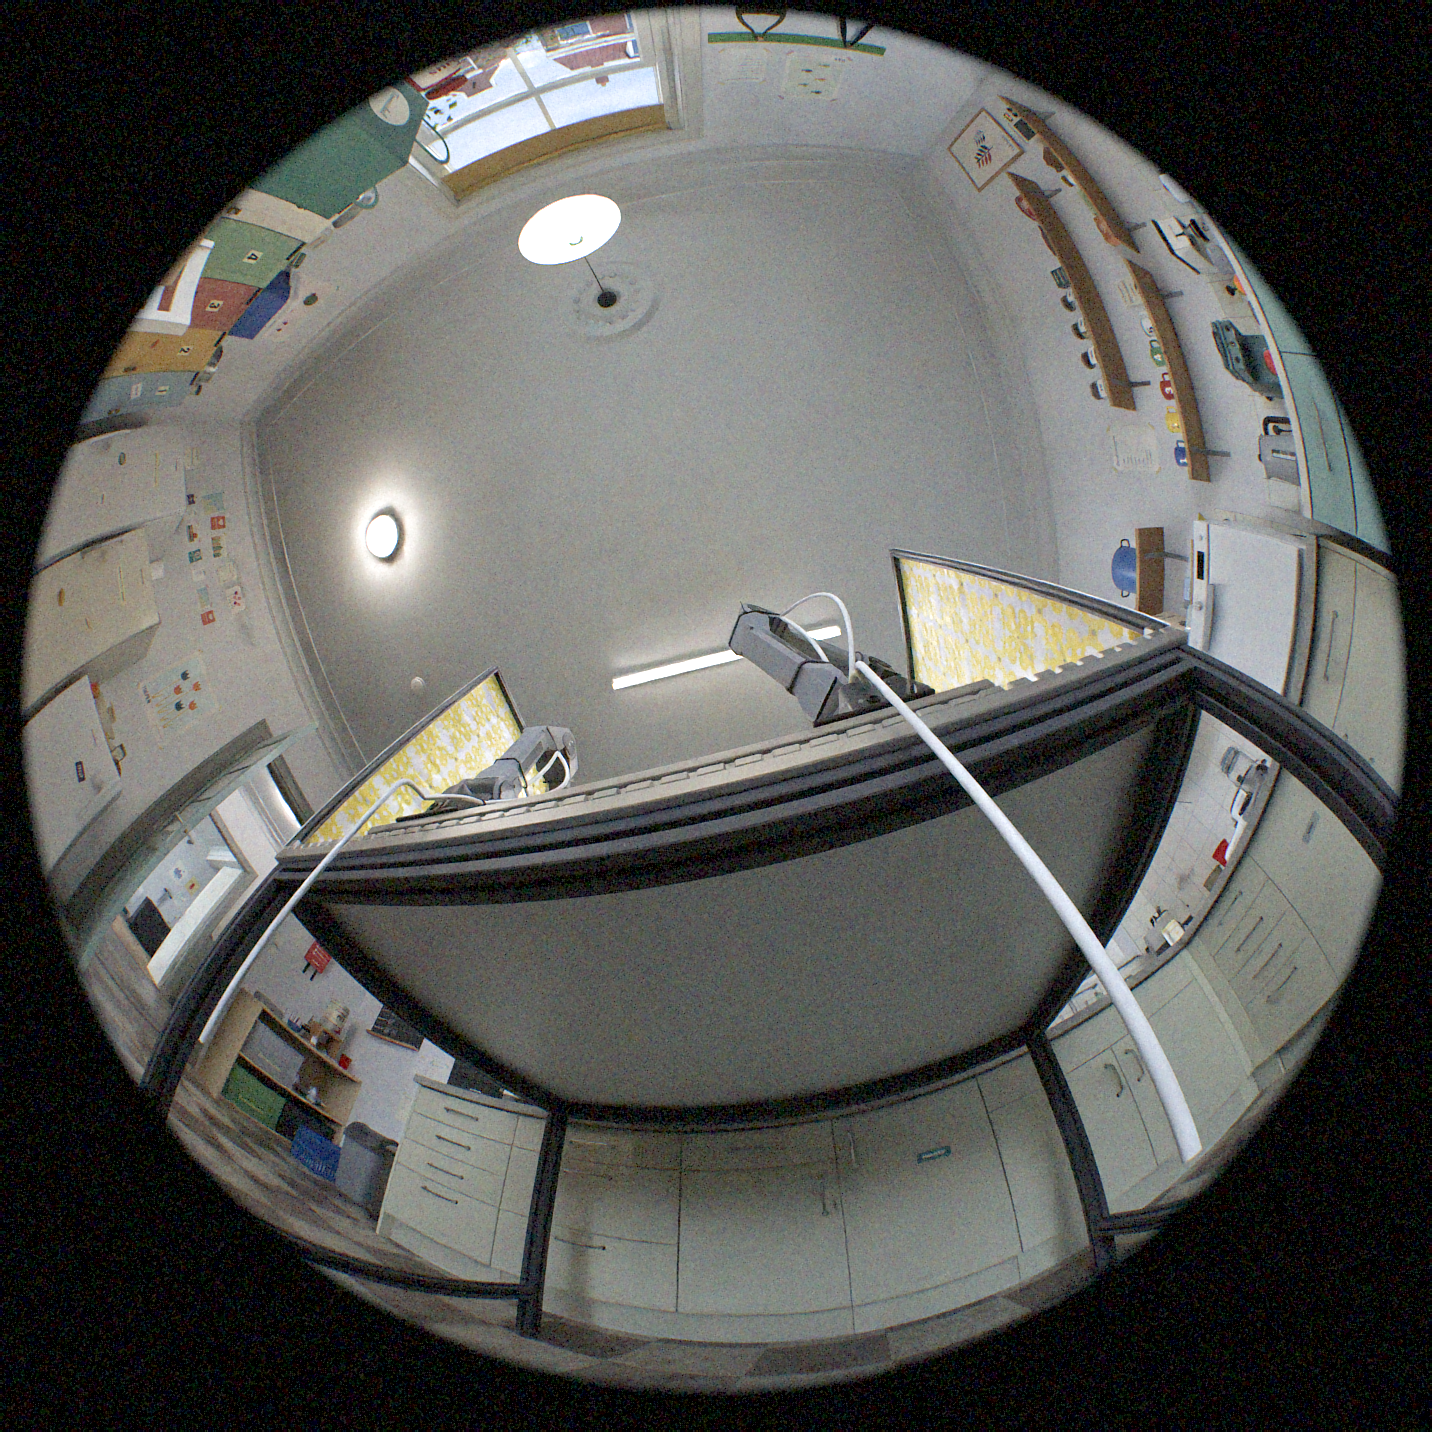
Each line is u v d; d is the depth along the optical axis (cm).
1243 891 45.4
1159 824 32.2
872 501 189.5
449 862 35.3
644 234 127.7
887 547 198.5
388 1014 179.7
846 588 207.5
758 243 131.3
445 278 126.1
